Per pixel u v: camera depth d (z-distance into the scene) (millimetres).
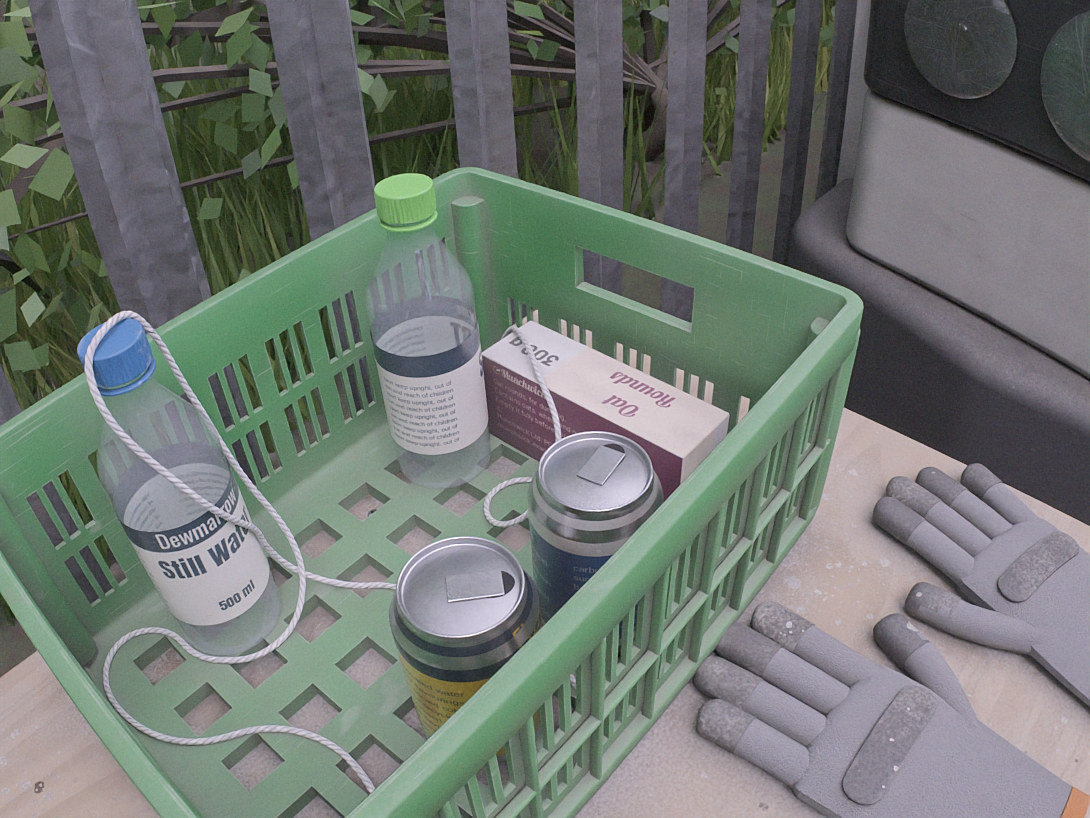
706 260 473
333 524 535
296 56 513
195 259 527
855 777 365
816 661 431
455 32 613
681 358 528
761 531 448
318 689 442
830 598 481
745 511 406
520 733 290
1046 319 681
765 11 932
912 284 801
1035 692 413
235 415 495
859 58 908
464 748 248
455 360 491
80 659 442
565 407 516
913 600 455
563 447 415
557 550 394
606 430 500
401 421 520
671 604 372
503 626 335
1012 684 419
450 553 365
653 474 401
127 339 346
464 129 667
